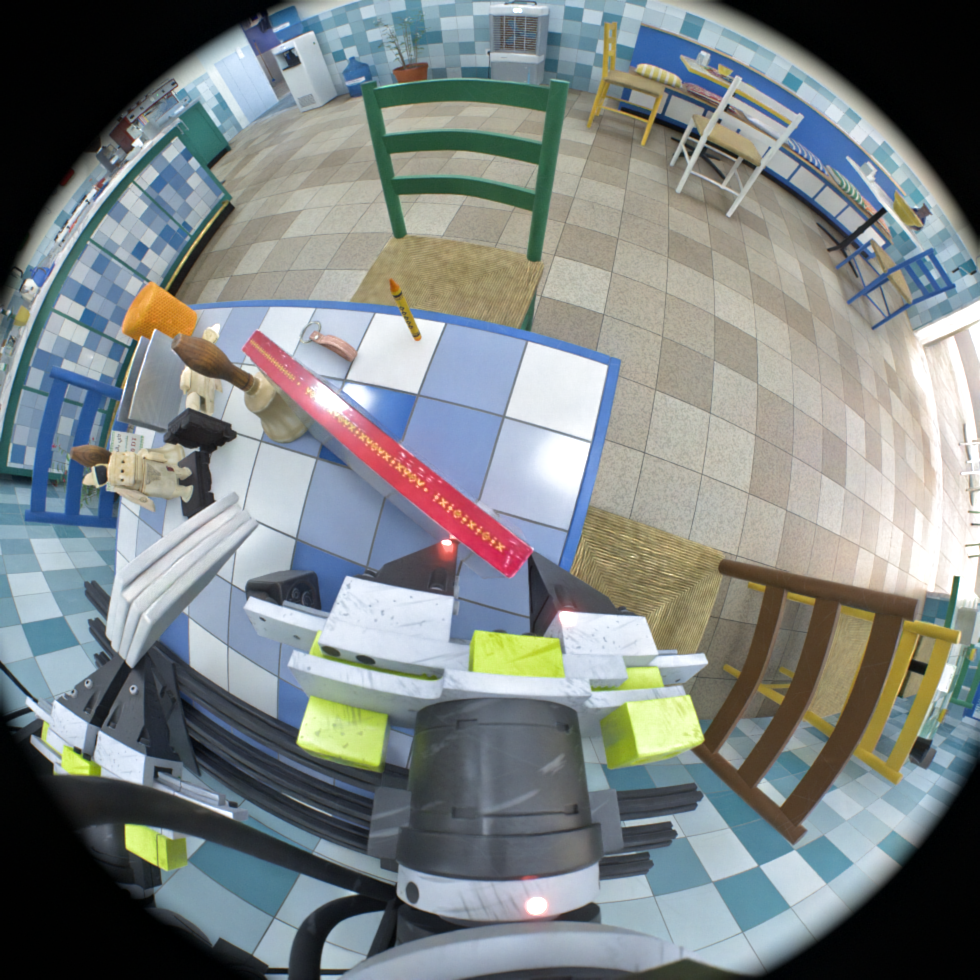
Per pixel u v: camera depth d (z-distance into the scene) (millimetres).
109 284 576
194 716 253
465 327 291
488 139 335
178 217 769
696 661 121
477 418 286
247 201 1141
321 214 1107
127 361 932
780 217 1129
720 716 413
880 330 1089
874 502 1018
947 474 1028
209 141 916
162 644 271
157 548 97
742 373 1049
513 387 287
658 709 86
